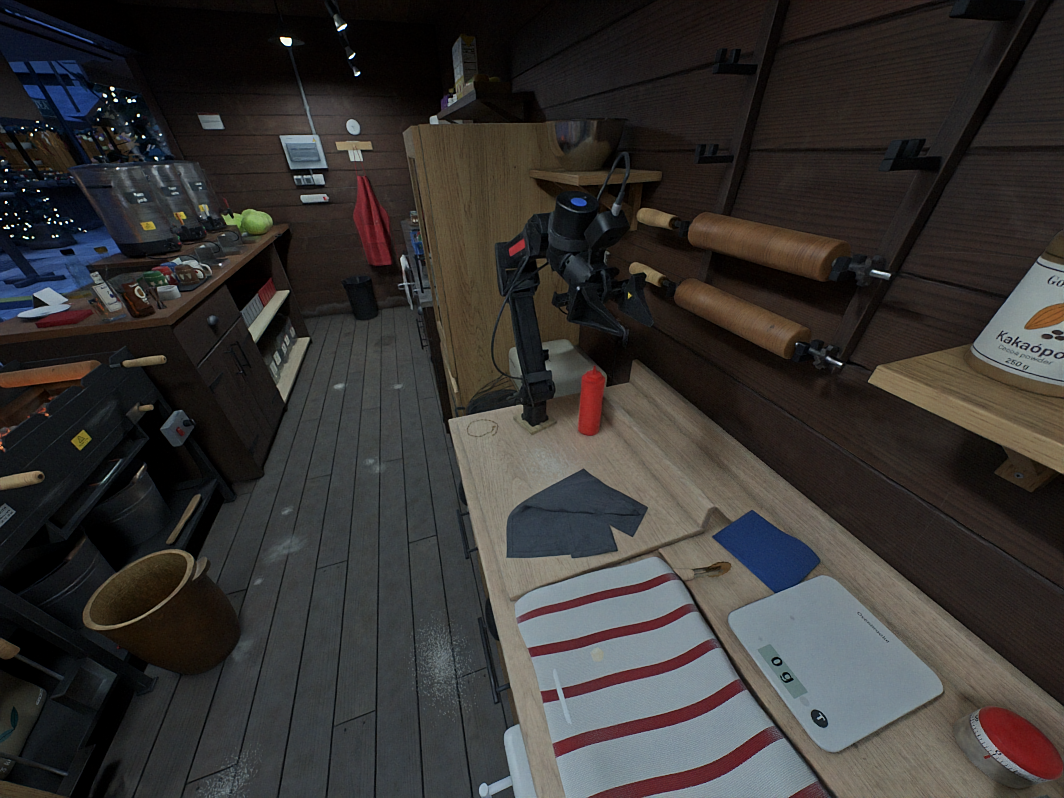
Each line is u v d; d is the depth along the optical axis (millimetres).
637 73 889
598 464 843
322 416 2524
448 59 2857
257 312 2680
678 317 916
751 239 566
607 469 829
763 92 609
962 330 444
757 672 523
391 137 3402
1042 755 406
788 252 515
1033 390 316
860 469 582
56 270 5893
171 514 1652
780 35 572
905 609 544
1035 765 402
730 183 679
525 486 793
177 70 2801
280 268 3080
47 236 7164
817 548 658
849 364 569
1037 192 375
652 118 870
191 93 2884
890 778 436
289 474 2075
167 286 1730
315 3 2607
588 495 758
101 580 1288
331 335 3632
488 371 1466
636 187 942
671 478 750
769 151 627
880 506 566
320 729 1160
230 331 2028
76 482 1145
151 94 2820
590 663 491
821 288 585
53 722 1058
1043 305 301
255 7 2662
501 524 714
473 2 1991
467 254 1197
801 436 666
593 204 520
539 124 1064
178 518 1633
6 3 1775
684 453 893
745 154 657
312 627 1407
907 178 465
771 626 555
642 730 438
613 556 654
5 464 975
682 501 730
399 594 1502
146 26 2651
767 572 630
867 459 570
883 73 468
